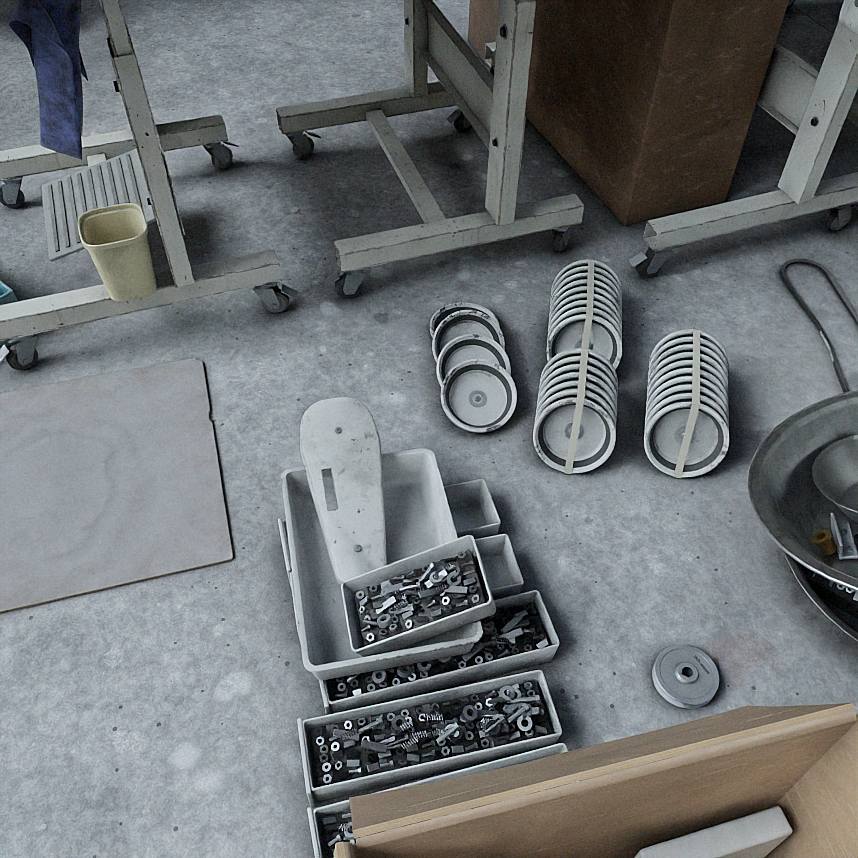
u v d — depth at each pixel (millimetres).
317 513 1258
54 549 1333
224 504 1392
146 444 1475
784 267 1802
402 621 1142
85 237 1455
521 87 1475
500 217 1672
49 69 1149
